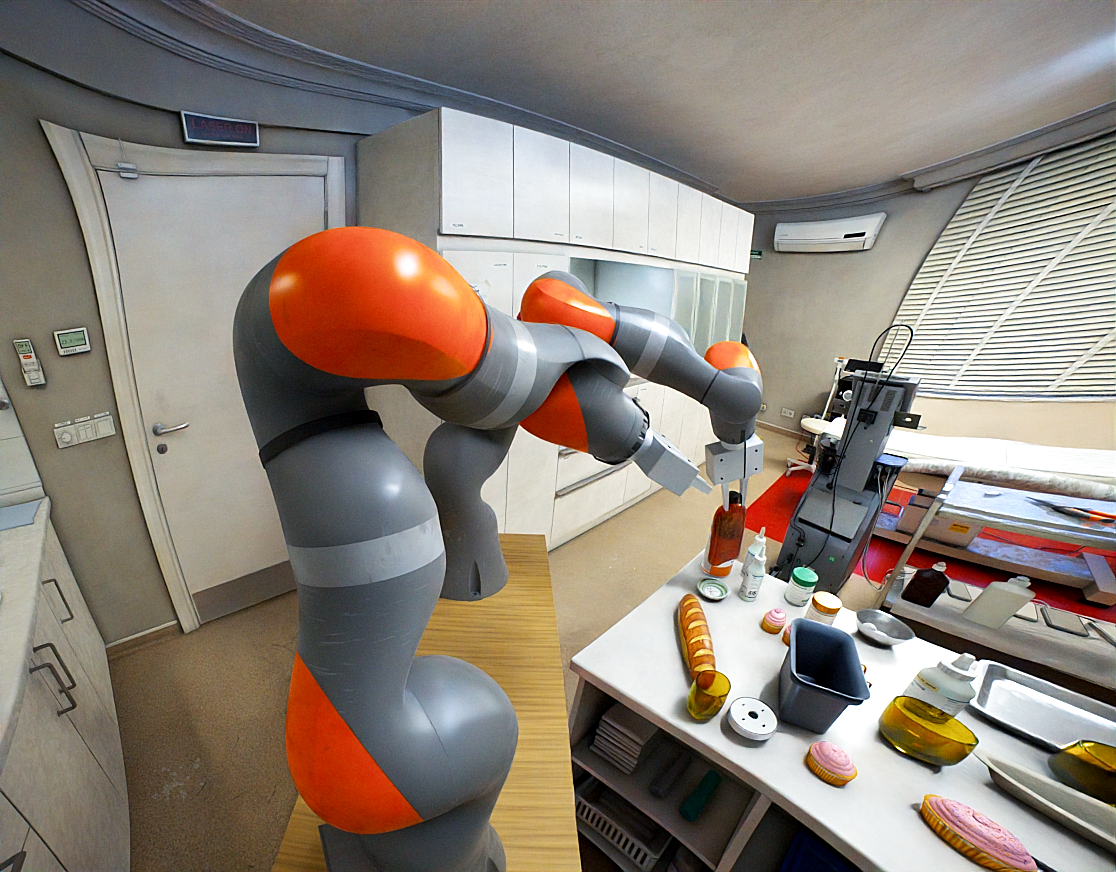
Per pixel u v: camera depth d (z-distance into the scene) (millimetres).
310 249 325
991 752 778
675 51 1627
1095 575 2368
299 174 1847
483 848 532
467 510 1170
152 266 1623
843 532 2131
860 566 2562
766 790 712
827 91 2030
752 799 932
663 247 2632
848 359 3876
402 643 390
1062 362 3304
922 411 3682
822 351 4318
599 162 2071
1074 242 3191
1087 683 1864
